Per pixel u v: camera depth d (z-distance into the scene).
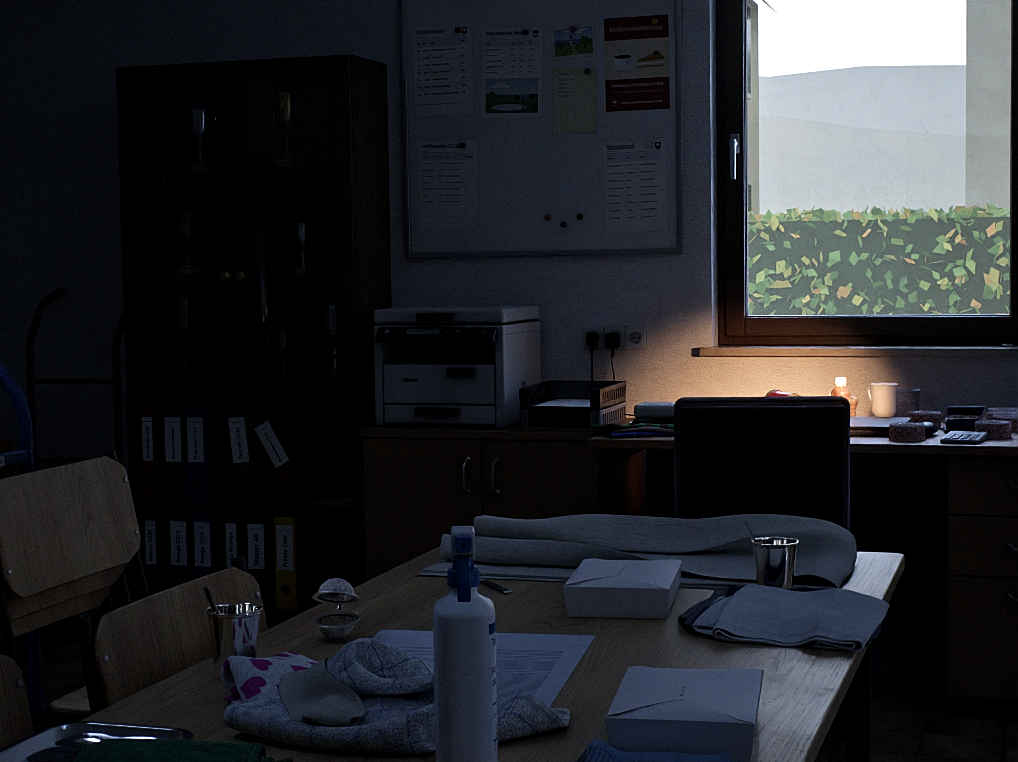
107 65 6.073
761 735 1.808
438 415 5.290
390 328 5.342
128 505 3.156
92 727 1.827
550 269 5.636
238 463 5.674
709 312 5.487
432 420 5.325
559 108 5.573
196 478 5.725
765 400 4.189
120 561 3.110
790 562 2.506
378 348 5.364
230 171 5.588
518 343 5.384
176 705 1.967
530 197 5.626
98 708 2.094
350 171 5.462
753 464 4.187
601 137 5.539
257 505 5.669
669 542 2.873
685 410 4.182
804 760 1.720
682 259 5.500
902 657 4.845
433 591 2.617
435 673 1.646
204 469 5.714
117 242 6.113
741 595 2.344
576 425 5.306
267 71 5.523
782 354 5.366
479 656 1.630
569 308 5.626
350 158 5.459
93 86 6.096
